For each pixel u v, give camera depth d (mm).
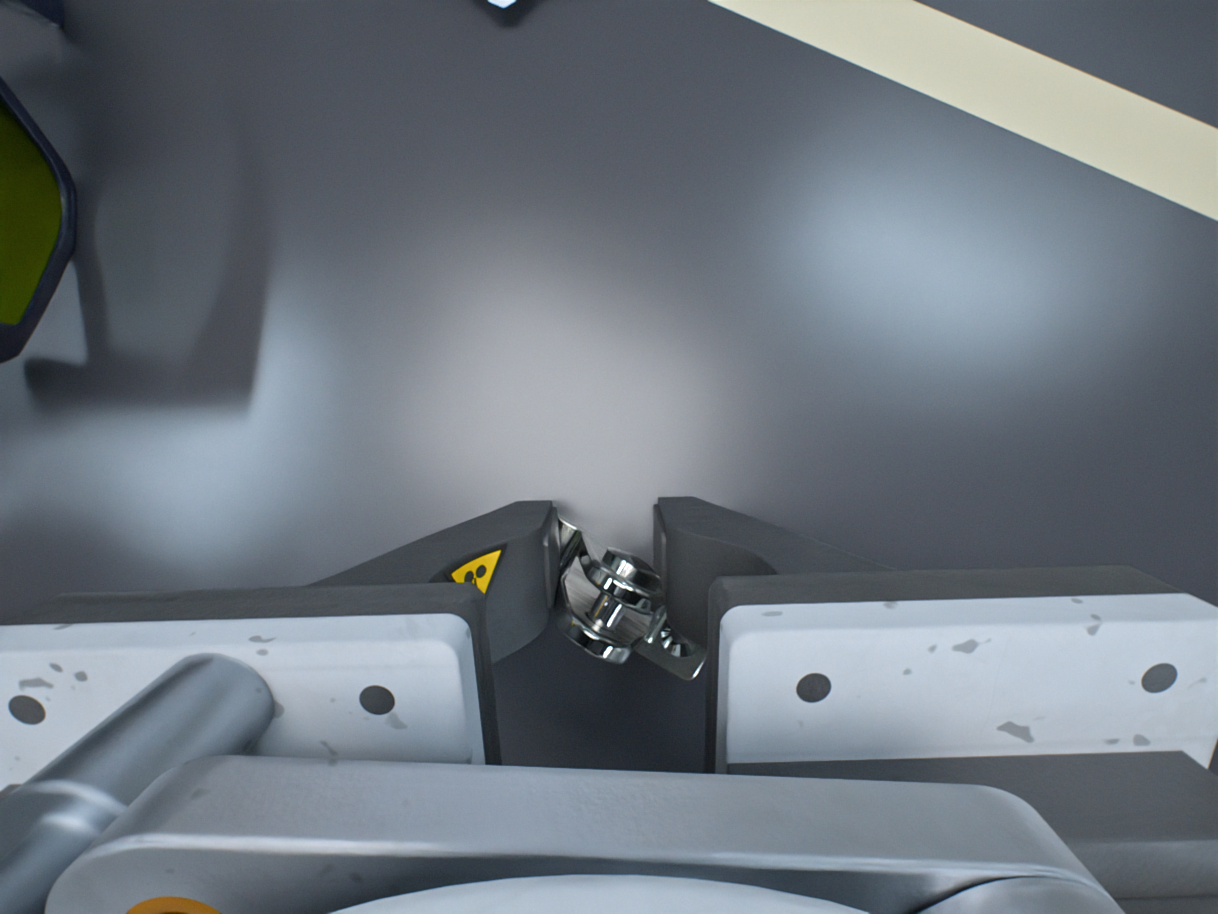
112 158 140
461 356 134
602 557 99
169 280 138
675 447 131
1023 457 129
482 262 135
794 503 130
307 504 134
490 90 138
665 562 101
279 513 134
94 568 135
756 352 132
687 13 137
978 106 133
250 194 138
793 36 136
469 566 86
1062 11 134
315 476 134
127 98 141
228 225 138
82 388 137
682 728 128
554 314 134
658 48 137
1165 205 131
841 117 134
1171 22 133
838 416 130
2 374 138
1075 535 127
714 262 133
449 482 133
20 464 137
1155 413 128
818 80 135
